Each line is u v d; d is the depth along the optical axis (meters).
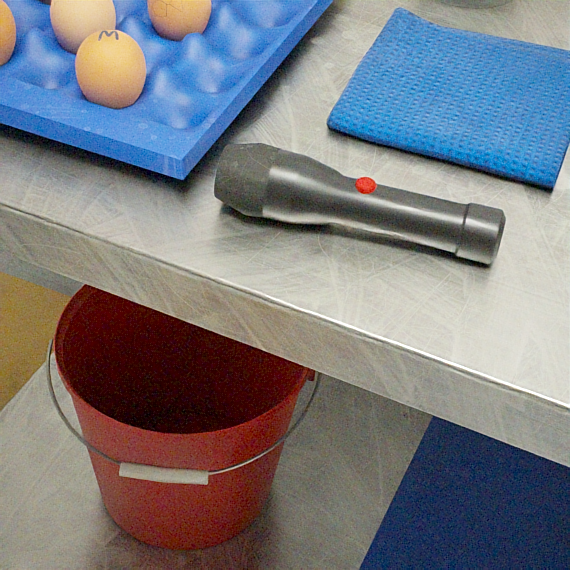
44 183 0.686
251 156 0.649
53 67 0.753
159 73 0.725
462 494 1.229
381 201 0.644
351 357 0.623
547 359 0.599
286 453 1.431
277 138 0.736
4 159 0.701
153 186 0.690
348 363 0.627
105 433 1.167
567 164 0.733
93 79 0.696
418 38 0.817
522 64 0.800
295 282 0.633
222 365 1.411
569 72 0.795
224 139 0.732
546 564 1.170
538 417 0.589
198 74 0.760
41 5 0.801
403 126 0.733
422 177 0.714
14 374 1.736
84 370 1.300
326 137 0.741
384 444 1.452
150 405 1.438
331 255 0.652
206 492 1.218
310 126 0.749
